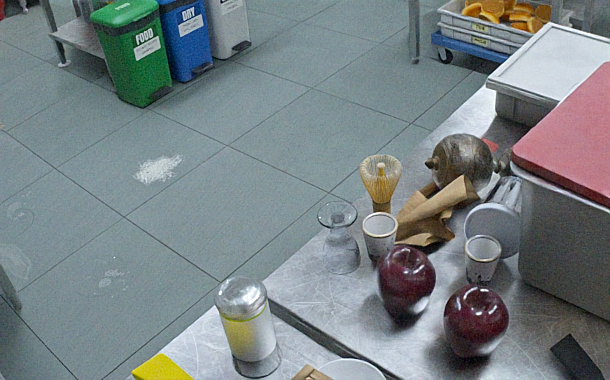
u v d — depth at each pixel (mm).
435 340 756
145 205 2418
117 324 1948
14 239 2343
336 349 791
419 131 2596
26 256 2256
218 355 730
